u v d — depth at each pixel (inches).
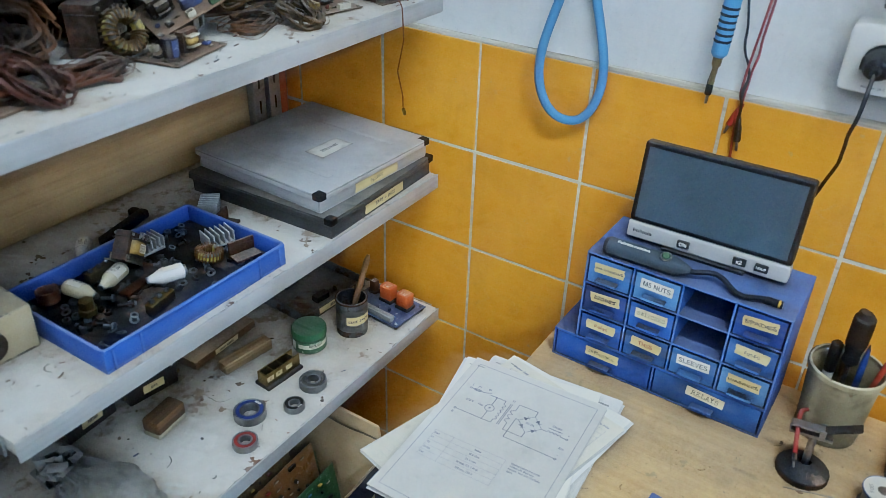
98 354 36.08
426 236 62.47
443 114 56.42
